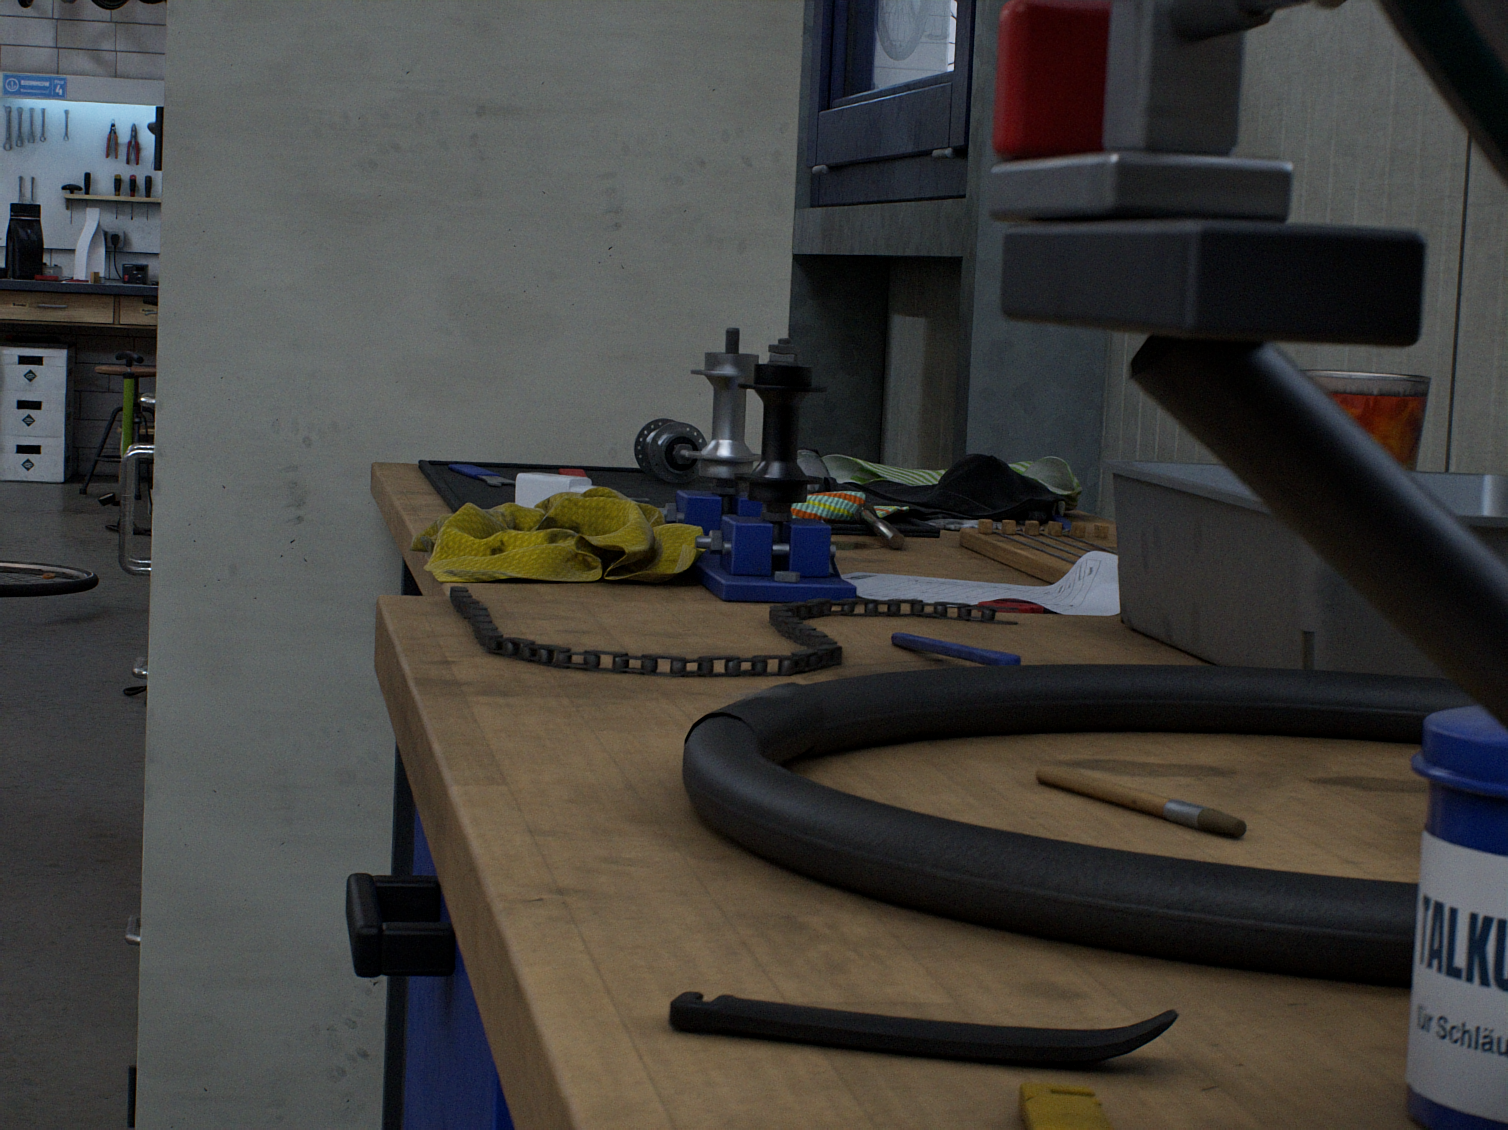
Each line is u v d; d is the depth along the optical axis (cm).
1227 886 79.0
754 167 294.7
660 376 295.3
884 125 362.2
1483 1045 62.9
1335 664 130.7
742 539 182.9
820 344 420.6
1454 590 44.3
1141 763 113.2
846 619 155.7
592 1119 62.8
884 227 358.4
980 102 311.6
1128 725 120.6
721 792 92.4
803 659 133.9
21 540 1062.4
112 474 1367.5
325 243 288.8
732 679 130.9
